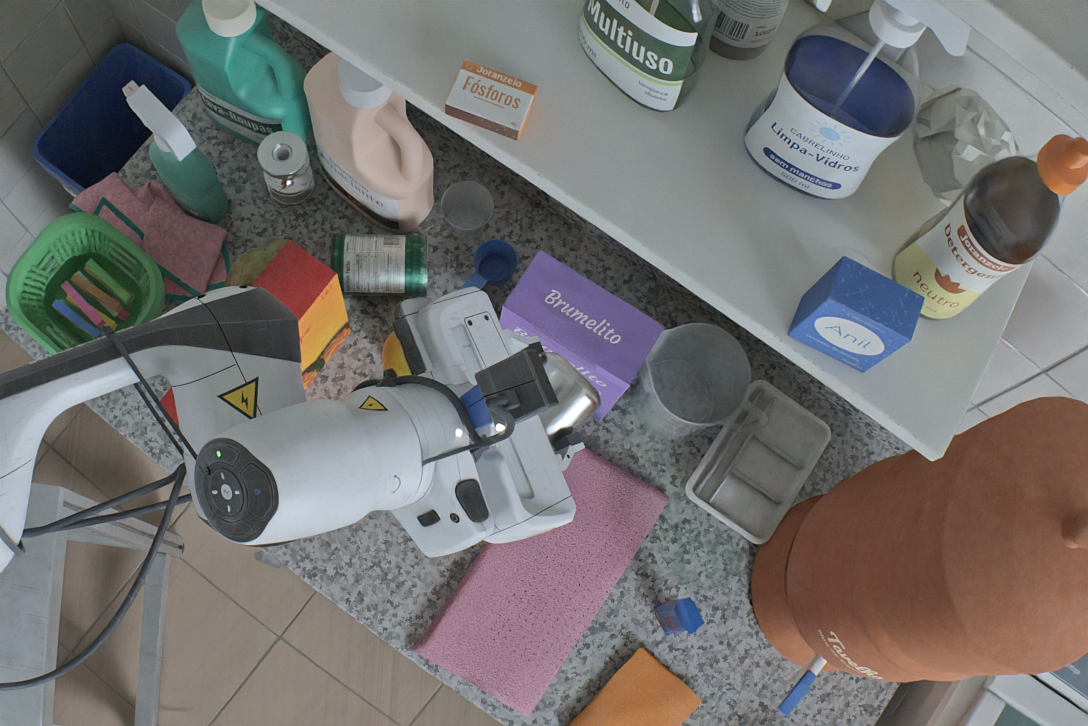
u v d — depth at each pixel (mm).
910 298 585
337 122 1117
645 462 1216
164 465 1213
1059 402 718
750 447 1218
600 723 1099
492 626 1142
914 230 683
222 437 669
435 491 733
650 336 1071
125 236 1229
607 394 1123
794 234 682
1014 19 325
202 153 1225
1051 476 677
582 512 1187
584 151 701
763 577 1146
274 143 1234
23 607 1258
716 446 1204
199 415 738
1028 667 647
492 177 1338
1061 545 655
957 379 647
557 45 729
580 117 710
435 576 1172
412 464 714
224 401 732
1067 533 651
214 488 667
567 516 800
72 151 1986
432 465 726
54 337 1211
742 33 688
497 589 1156
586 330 1074
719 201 690
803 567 971
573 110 712
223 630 1971
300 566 1174
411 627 1151
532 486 796
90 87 1922
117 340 720
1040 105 654
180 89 1942
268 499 646
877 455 1215
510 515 767
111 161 2135
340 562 1177
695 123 709
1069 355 849
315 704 1923
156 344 729
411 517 759
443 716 1916
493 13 738
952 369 650
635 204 689
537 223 1317
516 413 718
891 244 680
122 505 2053
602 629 1150
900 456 940
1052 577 649
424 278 1228
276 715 1914
